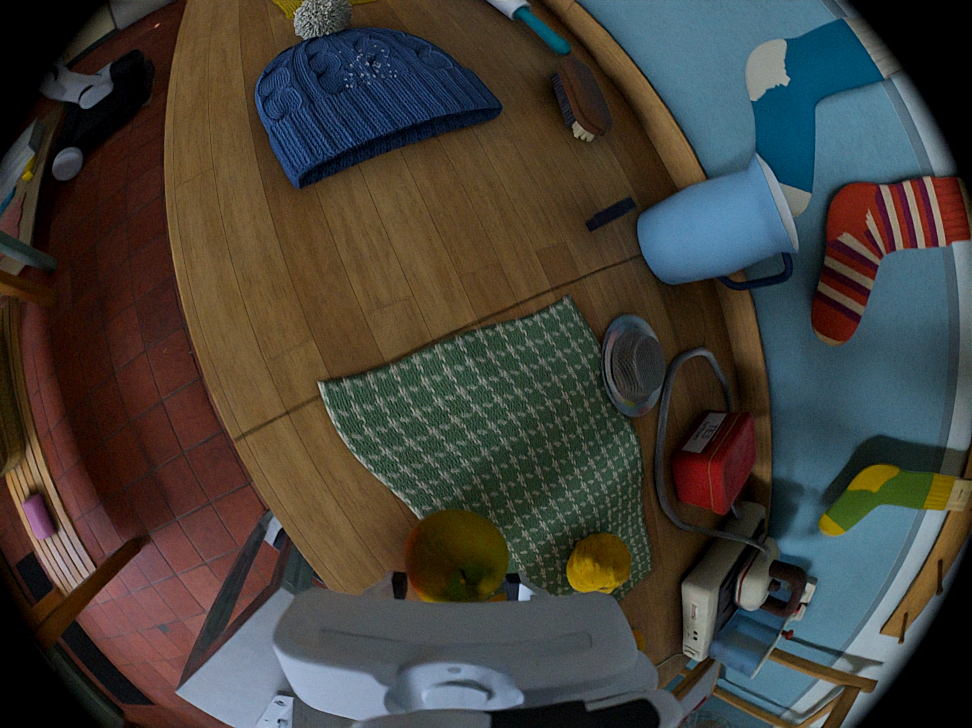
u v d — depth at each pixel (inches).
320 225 8.54
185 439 31.84
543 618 5.61
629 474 12.82
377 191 9.21
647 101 13.65
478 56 10.86
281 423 8.05
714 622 13.37
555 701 3.49
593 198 12.69
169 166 6.14
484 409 10.35
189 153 6.44
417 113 8.33
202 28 5.10
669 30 9.25
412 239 9.64
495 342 10.53
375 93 7.80
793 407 14.46
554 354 11.42
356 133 7.67
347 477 8.70
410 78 8.22
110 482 24.67
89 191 20.57
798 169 7.53
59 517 12.61
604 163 13.24
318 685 3.38
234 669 7.81
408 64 8.49
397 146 9.30
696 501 13.17
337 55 7.47
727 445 11.83
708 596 12.60
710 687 21.55
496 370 10.52
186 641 25.64
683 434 14.63
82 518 20.02
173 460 30.68
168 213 6.38
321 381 8.55
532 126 11.69
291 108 7.08
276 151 7.28
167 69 23.23
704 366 15.63
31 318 15.40
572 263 11.97
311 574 12.44
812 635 11.27
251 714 7.31
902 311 5.50
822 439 12.51
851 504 8.80
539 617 5.66
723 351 16.77
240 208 7.49
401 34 8.56
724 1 4.95
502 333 10.64
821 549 12.42
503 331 10.65
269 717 7.52
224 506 33.49
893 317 6.20
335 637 4.62
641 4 8.99
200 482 32.28
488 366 10.39
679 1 7.04
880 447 7.92
